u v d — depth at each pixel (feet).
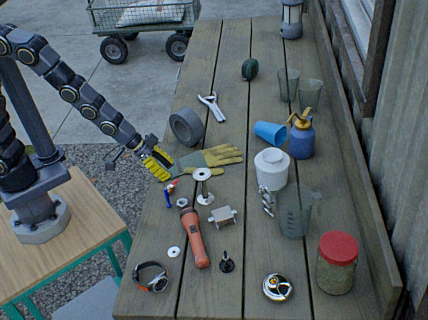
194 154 4.389
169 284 3.268
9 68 3.323
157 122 9.910
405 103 2.681
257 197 3.883
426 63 2.345
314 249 3.382
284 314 2.990
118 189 8.247
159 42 13.349
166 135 4.779
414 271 2.591
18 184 3.614
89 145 9.466
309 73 5.518
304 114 4.055
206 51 6.329
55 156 3.940
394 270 2.664
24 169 3.602
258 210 3.759
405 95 2.652
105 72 12.119
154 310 3.113
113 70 12.169
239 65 5.886
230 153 4.354
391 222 3.048
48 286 6.685
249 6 14.897
